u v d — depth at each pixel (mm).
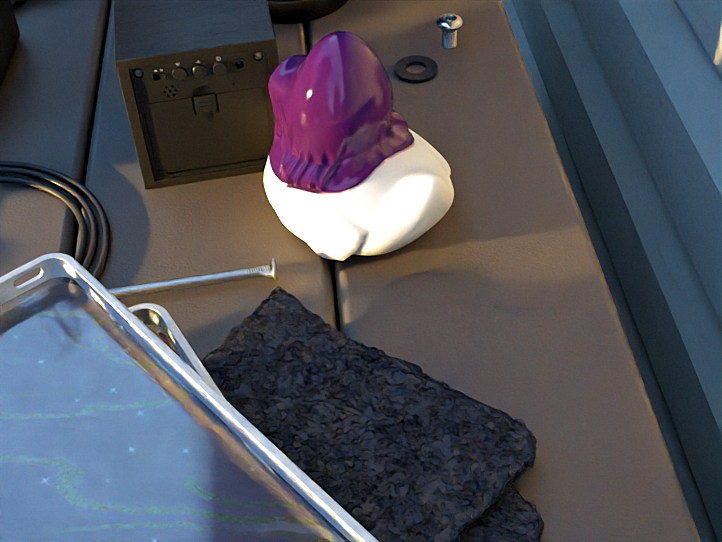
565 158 900
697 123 576
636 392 381
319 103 402
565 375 388
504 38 549
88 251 443
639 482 353
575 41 826
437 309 414
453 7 573
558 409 377
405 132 438
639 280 702
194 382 304
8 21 548
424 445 352
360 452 351
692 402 621
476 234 444
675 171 611
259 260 438
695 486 655
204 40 433
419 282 425
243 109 454
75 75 543
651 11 640
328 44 398
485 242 440
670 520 343
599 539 339
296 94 409
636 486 352
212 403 306
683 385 634
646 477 355
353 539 274
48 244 451
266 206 462
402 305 416
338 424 360
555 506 348
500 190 463
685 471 668
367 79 402
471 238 442
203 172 473
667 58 615
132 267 439
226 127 459
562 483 355
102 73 544
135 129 450
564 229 443
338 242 420
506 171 472
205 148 464
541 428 371
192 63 434
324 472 346
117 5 456
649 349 695
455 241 441
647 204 687
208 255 442
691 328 620
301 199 423
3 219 464
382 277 428
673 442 686
